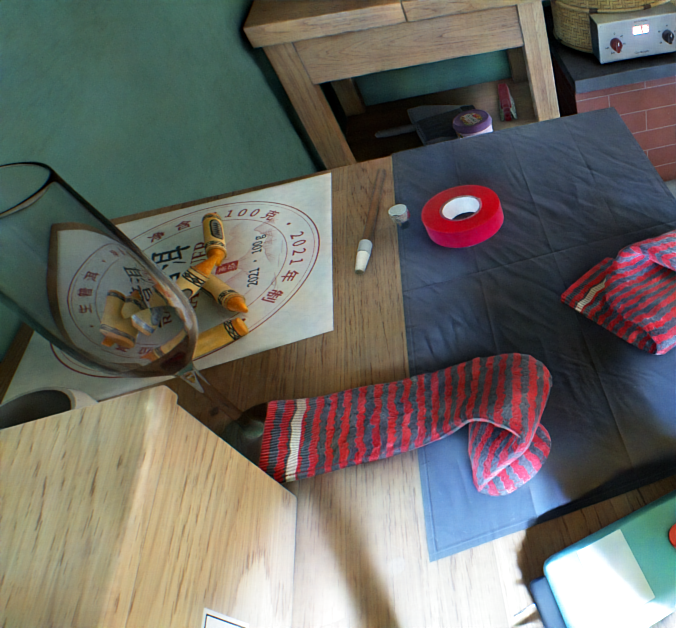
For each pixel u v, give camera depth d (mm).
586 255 509
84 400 343
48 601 192
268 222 549
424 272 496
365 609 310
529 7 1334
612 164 608
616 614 286
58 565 200
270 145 1158
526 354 416
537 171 601
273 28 1140
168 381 418
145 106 737
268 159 1127
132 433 239
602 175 594
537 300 472
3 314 446
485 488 349
